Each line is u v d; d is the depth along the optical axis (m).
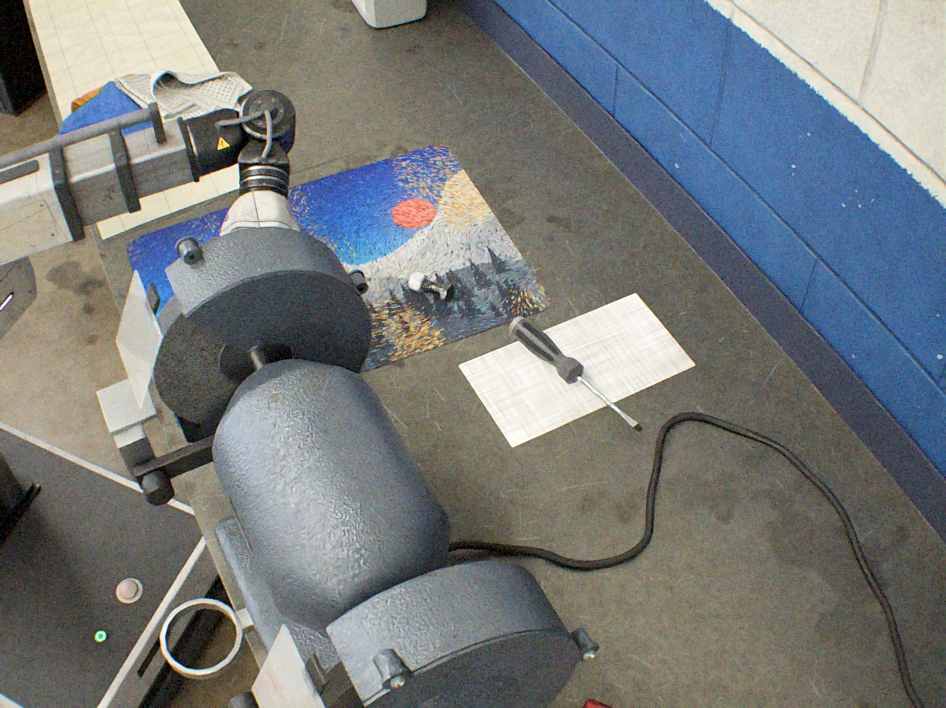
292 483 0.797
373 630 0.679
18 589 1.697
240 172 1.237
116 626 1.657
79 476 1.854
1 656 1.611
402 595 0.691
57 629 1.650
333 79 1.596
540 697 0.800
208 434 0.993
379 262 1.331
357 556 0.768
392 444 0.844
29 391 2.308
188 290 0.889
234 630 1.927
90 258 2.587
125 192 1.192
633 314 1.268
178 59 1.651
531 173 1.440
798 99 1.036
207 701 1.831
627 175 1.426
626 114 1.379
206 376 0.967
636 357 1.224
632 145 1.381
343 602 0.770
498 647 0.686
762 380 1.200
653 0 1.209
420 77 1.593
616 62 1.349
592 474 1.122
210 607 0.963
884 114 0.923
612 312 1.270
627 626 1.005
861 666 0.963
